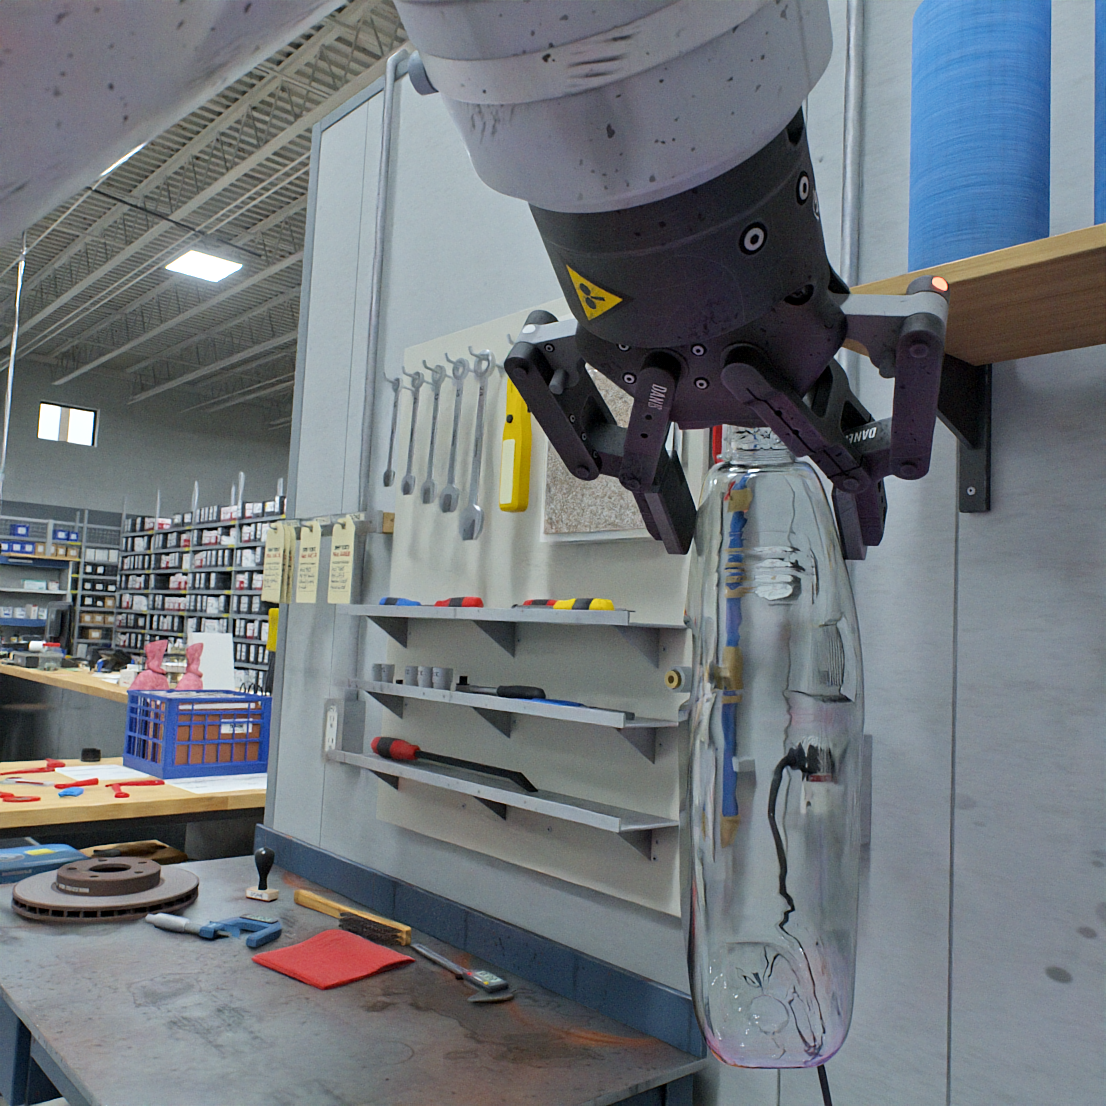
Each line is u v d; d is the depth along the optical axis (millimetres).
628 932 1274
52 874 1674
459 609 1381
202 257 8674
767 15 210
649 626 1162
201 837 3791
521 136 225
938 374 281
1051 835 903
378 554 1807
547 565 1410
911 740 1011
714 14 202
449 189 1739
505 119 224
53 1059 1068
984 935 940
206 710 3416
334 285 2025
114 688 5021
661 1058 1118
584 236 253
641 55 204
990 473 972
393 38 5895
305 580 1862
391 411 1817
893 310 281
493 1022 1197
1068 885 889
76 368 14175
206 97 165
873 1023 1015
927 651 1007
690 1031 1134
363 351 1913
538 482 1441
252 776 3456
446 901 1496
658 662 1237
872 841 1033
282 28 162
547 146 224
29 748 6035
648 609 1257
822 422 309
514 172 236
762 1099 1104
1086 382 915
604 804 1279
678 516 377
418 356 1710
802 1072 1070
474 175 1686
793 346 291
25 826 2758
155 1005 1199
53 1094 1235
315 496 2005
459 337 1623
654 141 218
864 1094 1015
